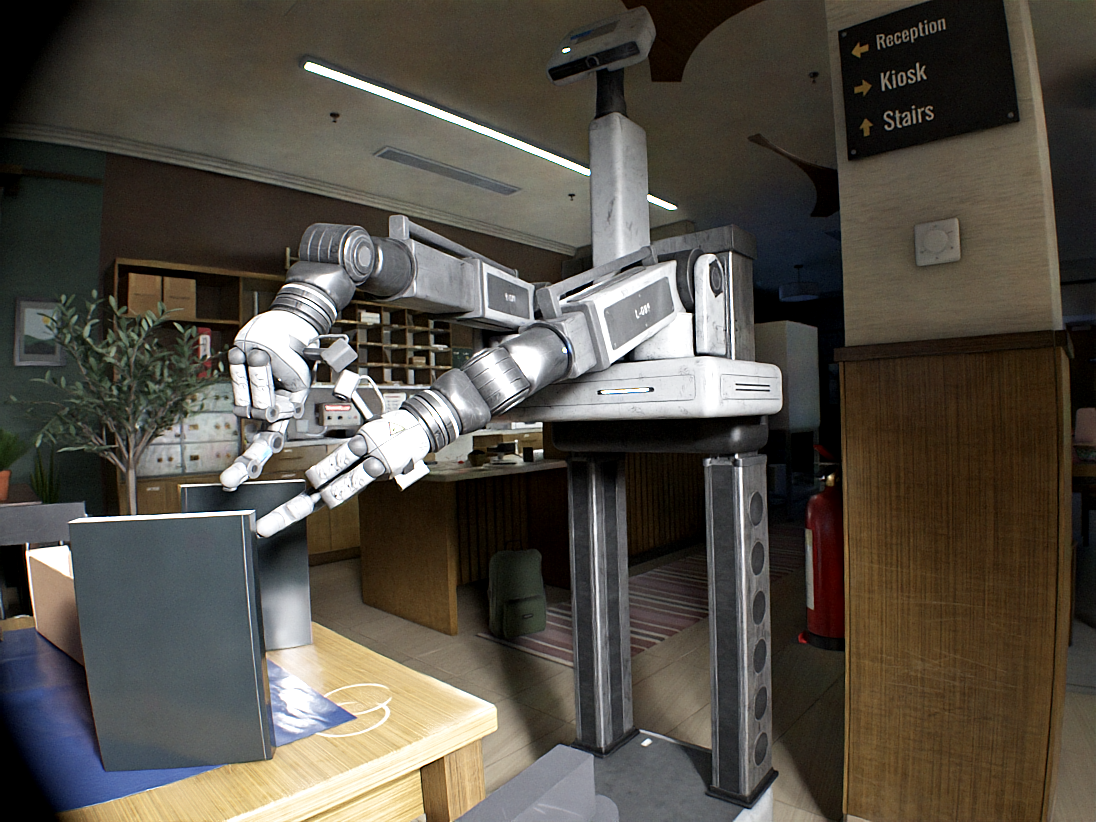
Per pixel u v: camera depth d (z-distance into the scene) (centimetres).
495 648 268.1
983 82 110.8
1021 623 110.0
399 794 56.3
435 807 56.8
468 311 90.4
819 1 270.4
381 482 318.7
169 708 44.8
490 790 161.4
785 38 301.6
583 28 117.8
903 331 123.9
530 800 22.3
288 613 73.8
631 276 88.8
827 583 148.2
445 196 514.9
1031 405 108.7
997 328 113.0
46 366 326.7
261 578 72.1
